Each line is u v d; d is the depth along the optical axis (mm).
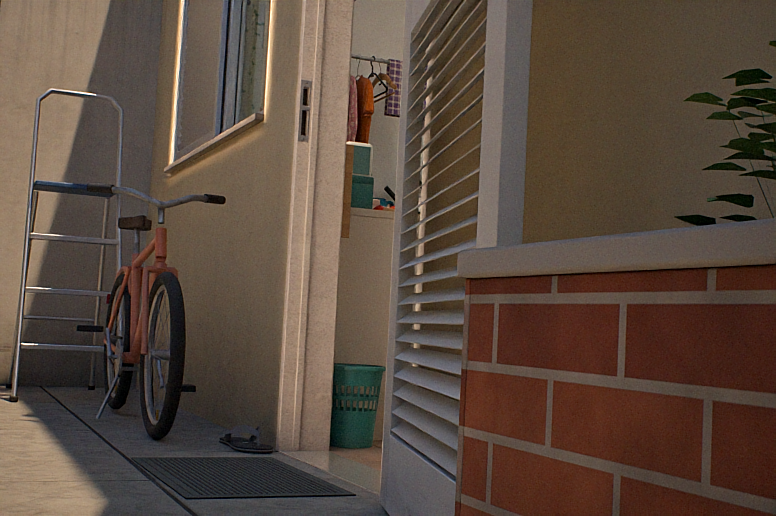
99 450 2796
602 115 1604
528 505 932
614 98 1579
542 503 912
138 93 5201
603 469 833
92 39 5122
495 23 1381
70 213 5042
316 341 3017
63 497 2059
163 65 5113
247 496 2159
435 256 1733
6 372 4892
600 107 1611
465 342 1068
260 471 2516
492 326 1018
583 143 1647
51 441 2928
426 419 1780
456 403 1597
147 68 5225
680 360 757
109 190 3263
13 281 4923
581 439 865
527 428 944
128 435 3155
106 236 4716
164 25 5173
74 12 5093
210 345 3793
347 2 3105
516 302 979
